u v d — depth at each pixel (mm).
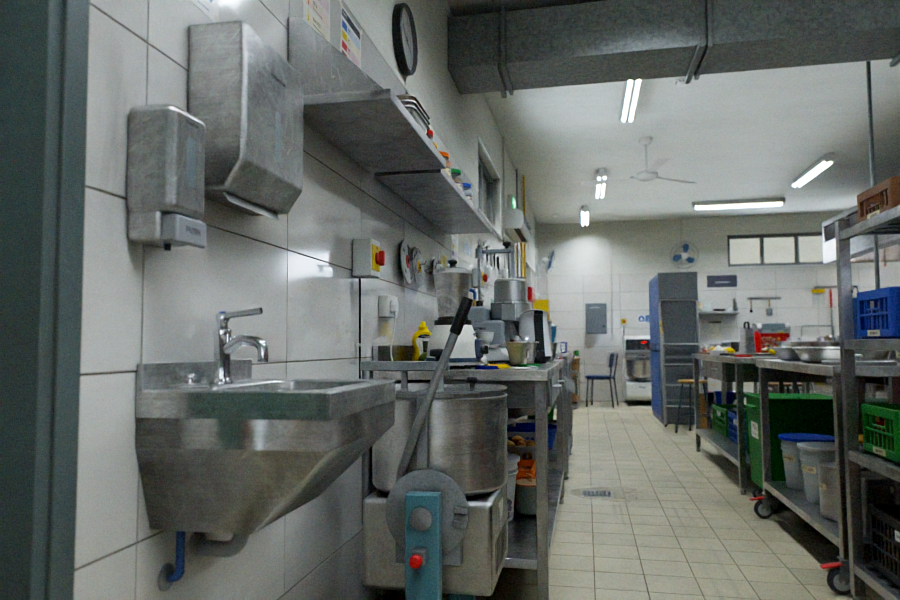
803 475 3242
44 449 990
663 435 7034
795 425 3781
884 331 2250
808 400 3769
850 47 3827
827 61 4014
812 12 3675
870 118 4226
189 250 1367
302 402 1132
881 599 2526
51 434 1001
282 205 1561
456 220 3499
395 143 2158
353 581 2279
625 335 11219
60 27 1036
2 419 989
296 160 1568
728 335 10903
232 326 1527
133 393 1191
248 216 1609
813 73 5193
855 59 3990
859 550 2440
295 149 1564
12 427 985
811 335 10660
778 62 4021
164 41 1299
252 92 1365
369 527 1897
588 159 7550
